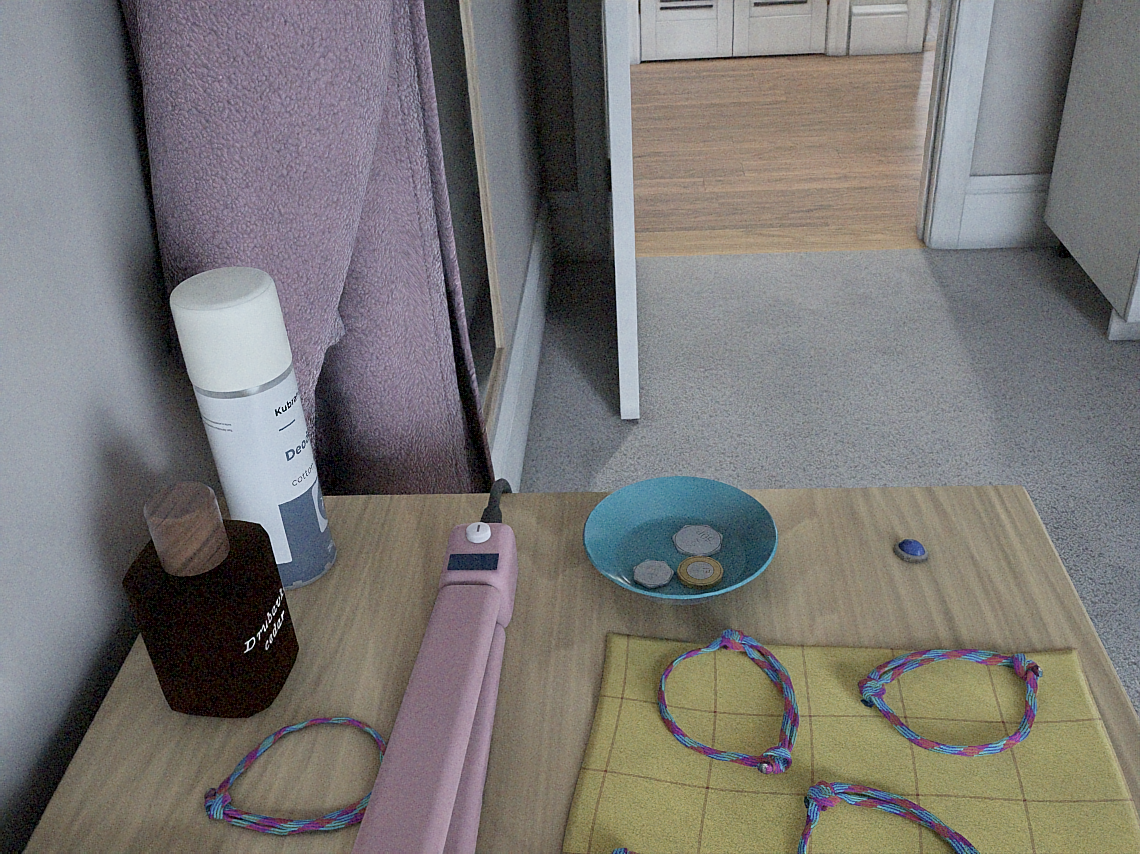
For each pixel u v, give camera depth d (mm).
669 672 499
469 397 812
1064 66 2720
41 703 508
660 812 440
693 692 493
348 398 721
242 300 488
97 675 560
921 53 4648
